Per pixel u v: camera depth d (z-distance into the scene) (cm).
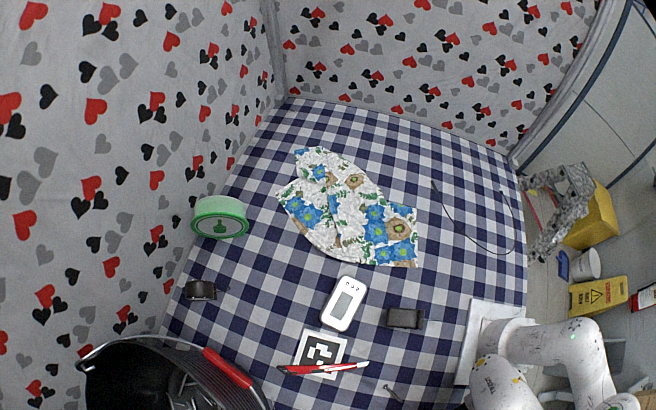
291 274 47.4
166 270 42.8
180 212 44.0
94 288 24.3
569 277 106.5
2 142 6.5
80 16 9.1
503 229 48.2
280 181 57.8
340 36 48.3
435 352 37.8
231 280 47.3
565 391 56.7
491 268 44.2
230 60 42.3
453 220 50.4
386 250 48.1
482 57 37.0
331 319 40.0
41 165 13.1
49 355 13.3
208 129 45.0
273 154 62.0
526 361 22.3
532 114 41.1
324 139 63.5
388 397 34.7
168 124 33.6
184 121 37.2
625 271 49.1
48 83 10.1
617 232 62.5
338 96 68.0
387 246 48.4
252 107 59.4
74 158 18.0
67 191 18.0
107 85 19.0
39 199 13.7
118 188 27.1
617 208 68.0
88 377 18.0
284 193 55.7
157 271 40.0
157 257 39.4
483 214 50.5
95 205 23.3
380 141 62.3
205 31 31.3
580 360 10.9
